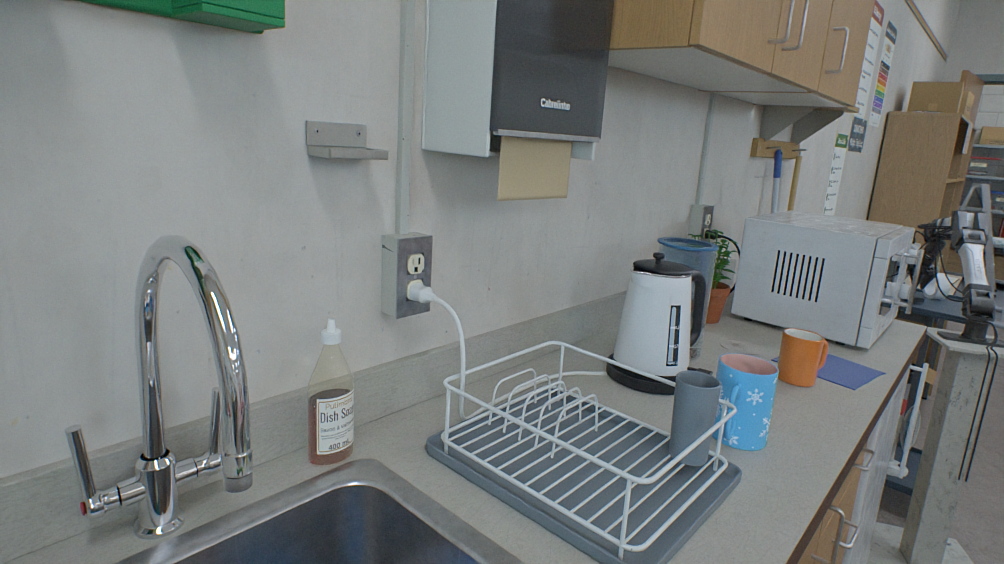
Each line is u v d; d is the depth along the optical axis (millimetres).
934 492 2119
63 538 649
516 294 1222
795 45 1308
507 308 1208
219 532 677
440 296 1053
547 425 986
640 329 1158
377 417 969
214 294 494
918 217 3883
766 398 948
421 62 923
